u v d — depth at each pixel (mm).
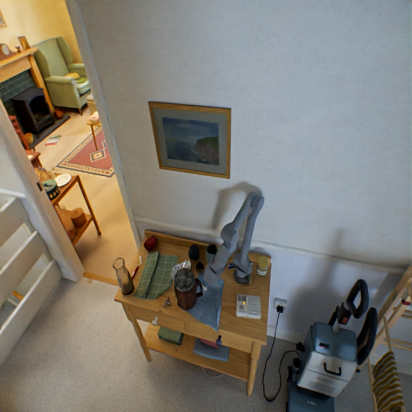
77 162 3979
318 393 1648
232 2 914
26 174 1860
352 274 1493
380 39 859
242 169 1296
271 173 1263
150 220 1703
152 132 1320
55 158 4095
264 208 1398
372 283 1490
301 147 1146
